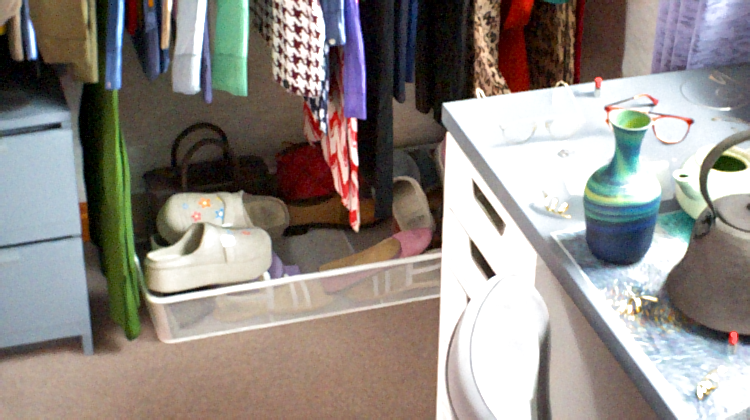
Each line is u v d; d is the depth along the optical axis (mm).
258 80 3583
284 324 3375
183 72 2874
